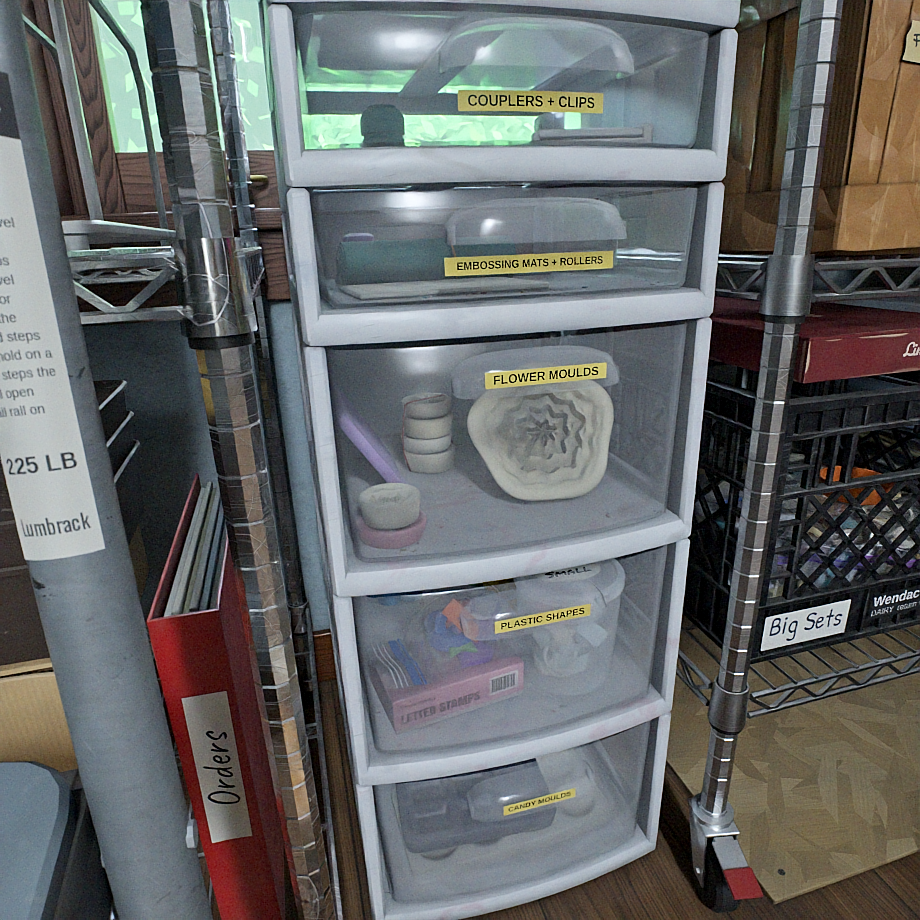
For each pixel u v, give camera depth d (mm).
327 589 821
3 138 136
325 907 423
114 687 156
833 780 776
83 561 150
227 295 281
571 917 638
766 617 596
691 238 493
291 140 382
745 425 559
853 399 533
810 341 481
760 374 486
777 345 469
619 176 430
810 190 430
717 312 641
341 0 361
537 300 448
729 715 580
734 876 583
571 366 438
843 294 462
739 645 558
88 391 153
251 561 327
